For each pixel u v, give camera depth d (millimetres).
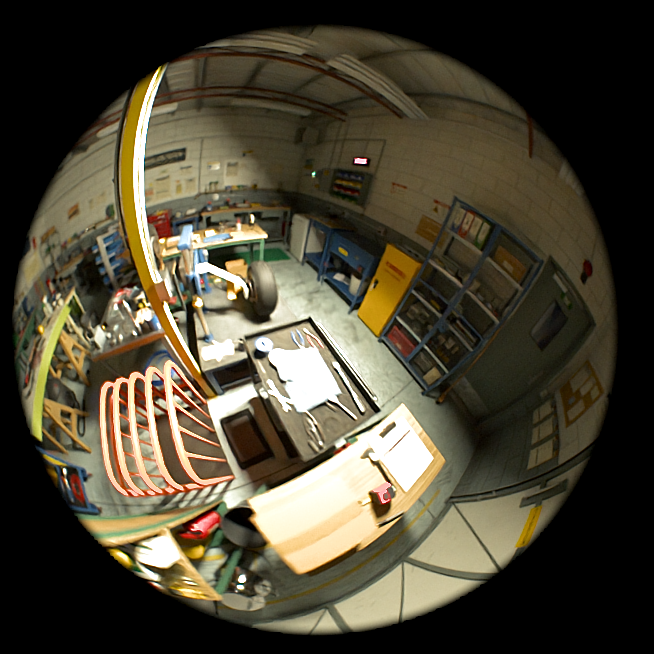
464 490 776
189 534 245
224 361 1095
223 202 2734
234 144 1865
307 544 208
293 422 655
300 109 1175
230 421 1178
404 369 1938
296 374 801
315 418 685
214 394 1301
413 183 1407
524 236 624
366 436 606
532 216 448
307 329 1024
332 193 2343
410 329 1709
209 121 1180
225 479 710
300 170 2973
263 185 2875
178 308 1865
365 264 1904
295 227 2954
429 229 1511
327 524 258
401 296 1707
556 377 475
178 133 1035
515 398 1007
